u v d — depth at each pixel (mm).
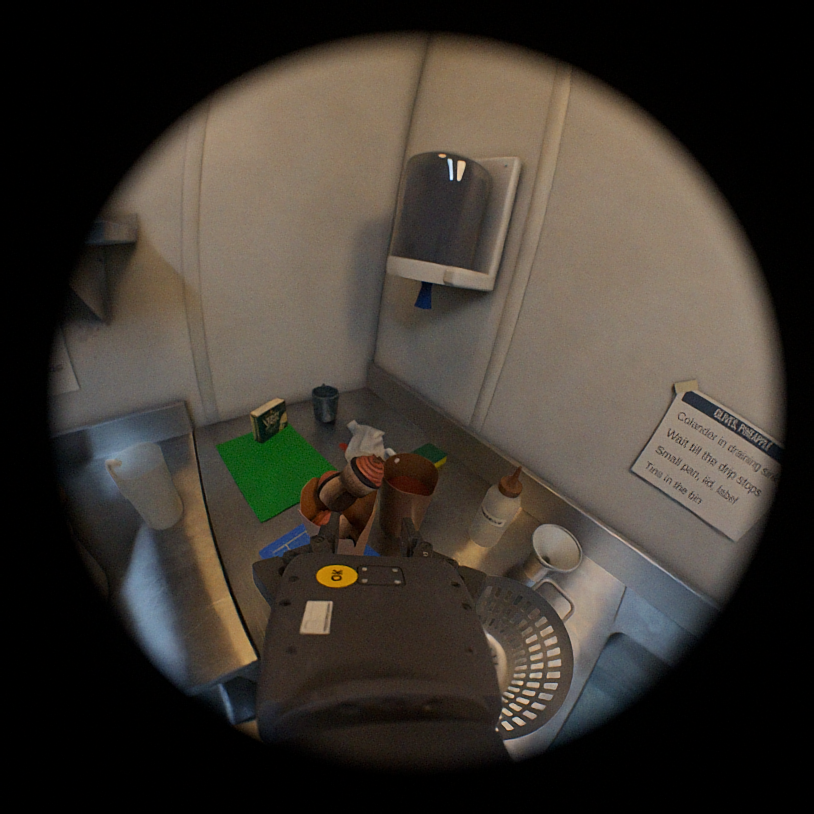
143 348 488
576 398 522
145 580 300
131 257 381
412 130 632
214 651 259
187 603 303
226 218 492
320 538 170
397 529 507
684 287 319
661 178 283
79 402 400
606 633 364
